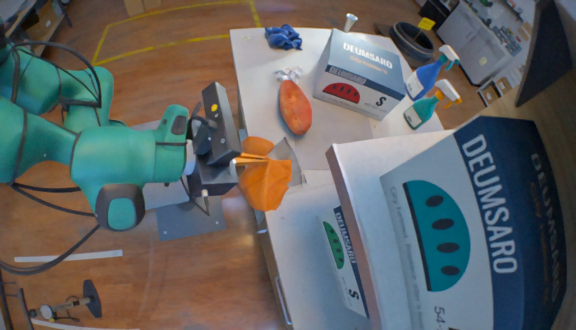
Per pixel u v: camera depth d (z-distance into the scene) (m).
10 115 0.114
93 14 1.760
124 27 1.732
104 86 0.365
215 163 0.347
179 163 0.309
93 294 0.955
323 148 0.606
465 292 0.143
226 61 1.752
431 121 0.753
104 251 1.087
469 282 0.140
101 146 0.222
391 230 0.254
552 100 0.147
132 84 1.517
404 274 0.235
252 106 0.613
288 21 2.113
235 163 0.412
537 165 0.138
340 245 0.432
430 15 2.841
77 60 1.492
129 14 1.782
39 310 0.433
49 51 1.457
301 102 0.535
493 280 0.115
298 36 0.716
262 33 0.734
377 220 0.255
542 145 0.163
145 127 0.715
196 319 1.087
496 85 2.172
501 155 0.117
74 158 0.198
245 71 0.653
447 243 0.170
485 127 0.122
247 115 0.600
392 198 0.251
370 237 0.246
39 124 0.173
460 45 2.477
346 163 0.273
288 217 0.528
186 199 0.666
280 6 2.211
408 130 0.704
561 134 0.143
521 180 0.117
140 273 1.106
